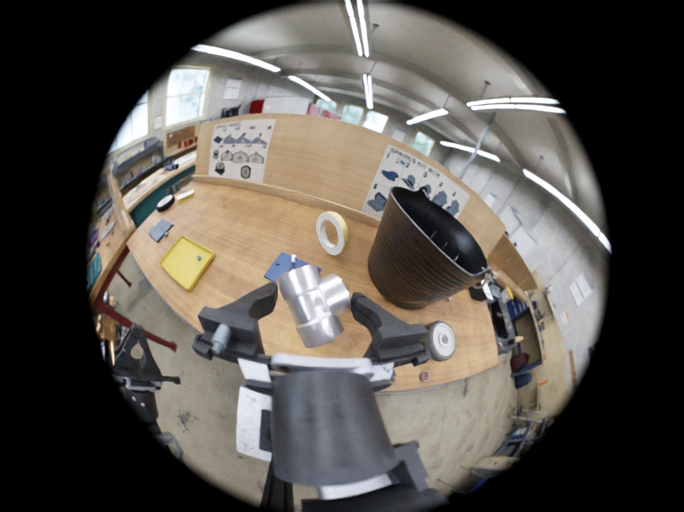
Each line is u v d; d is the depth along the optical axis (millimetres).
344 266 426
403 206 441
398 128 6218
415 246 244
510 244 637
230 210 422
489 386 931
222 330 56
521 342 1410
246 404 320
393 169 474
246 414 283
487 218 509
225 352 58
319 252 430
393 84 2287
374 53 825
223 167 467
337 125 389
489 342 392
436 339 322
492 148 2564
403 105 3940
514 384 863
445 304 455
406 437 564
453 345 316
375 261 381
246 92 1623
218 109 1328
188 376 398
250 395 359
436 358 289
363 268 444
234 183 511
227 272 292
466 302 504
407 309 394
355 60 1295
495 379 1009
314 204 572
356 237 528
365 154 452
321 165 489
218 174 486
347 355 272
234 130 358
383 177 498
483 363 317
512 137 1060
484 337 404
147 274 145
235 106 1762
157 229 221
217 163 448
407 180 491
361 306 138
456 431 521
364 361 69
